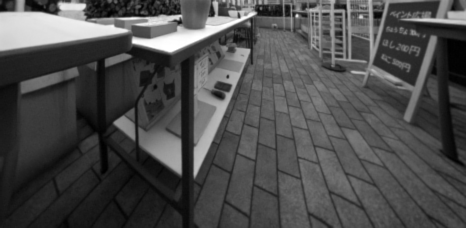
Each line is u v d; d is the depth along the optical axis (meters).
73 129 0.542
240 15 0.802
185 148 0.285
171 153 0.411
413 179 0.435
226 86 0.835
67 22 0.175
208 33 0.323
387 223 0.348
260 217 0.357
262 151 0.581
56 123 0.491
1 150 0.065
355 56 1.773
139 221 0.345
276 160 0.537
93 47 0.094
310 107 0.862
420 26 0.578
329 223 0.342
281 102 0.936
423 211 0.376
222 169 0.509
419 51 0.694
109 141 0.452
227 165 0.523
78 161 0.490
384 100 0.850
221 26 0.453
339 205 0.374
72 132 0.537
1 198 0.310
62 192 0.395
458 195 0.416
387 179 0.432
